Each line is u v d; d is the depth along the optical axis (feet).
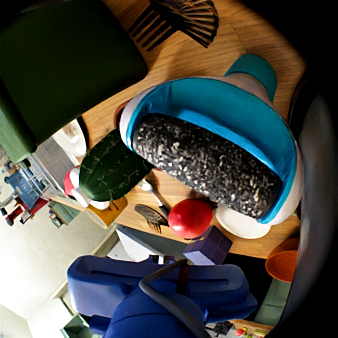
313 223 0.210
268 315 2.580
